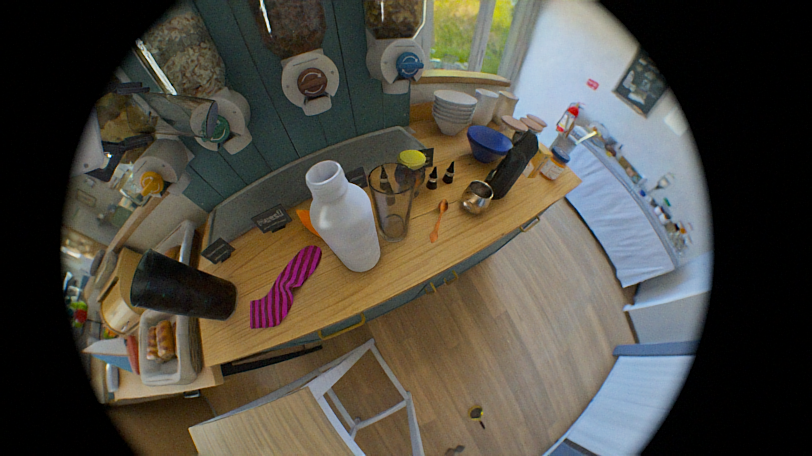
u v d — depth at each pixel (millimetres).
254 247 350
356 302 292
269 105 288
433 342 1002
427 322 1060
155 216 307
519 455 539
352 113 419
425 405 825
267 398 400
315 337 662
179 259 316
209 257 309
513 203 368
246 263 333
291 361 966
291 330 272
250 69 195
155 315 254
